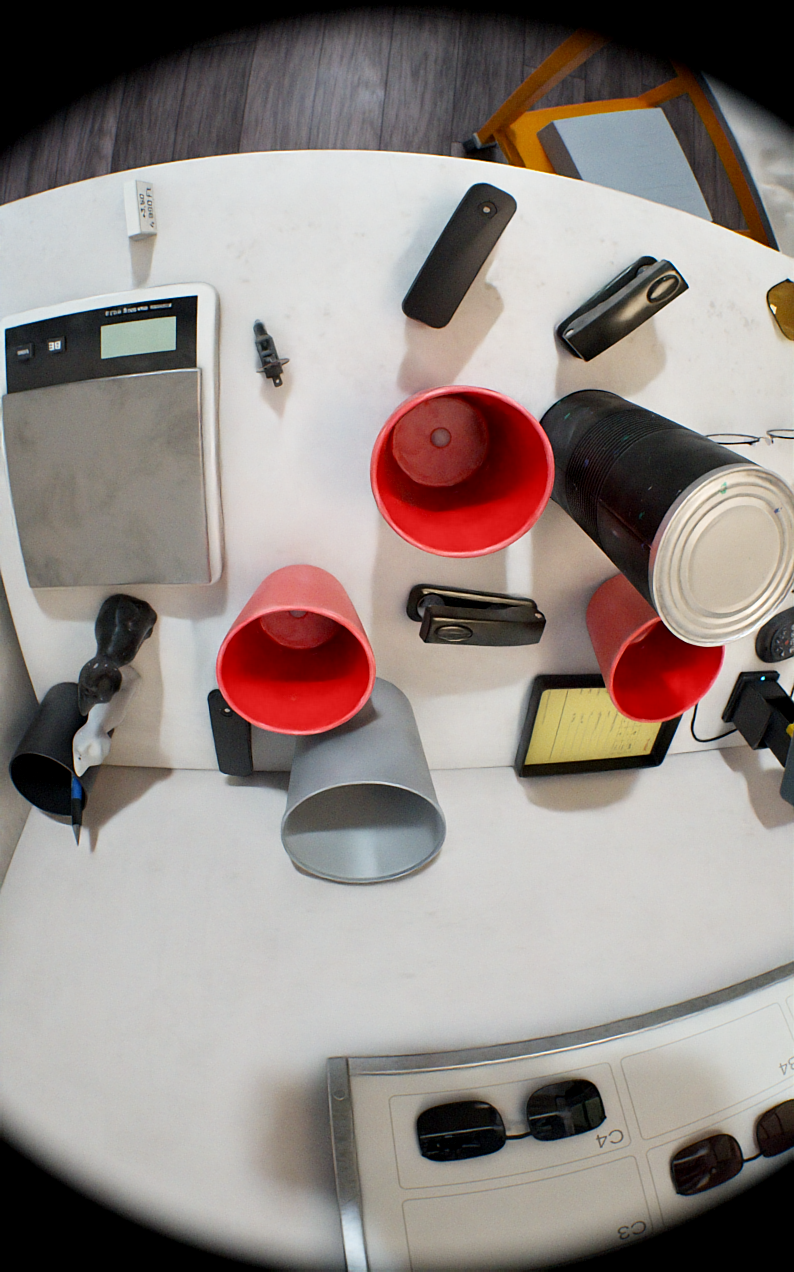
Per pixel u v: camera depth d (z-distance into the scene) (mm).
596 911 446
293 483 414
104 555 397
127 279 311
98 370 327
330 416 390
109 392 333
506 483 381
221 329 345
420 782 417
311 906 440
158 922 404
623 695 462
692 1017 336
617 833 523
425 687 527
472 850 503
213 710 458
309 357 365
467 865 488
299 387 376
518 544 461
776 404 405
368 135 867
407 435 396
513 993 380
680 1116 263
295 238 315
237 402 376
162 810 507
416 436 397
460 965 402
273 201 297
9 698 452
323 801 505
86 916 392
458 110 840
